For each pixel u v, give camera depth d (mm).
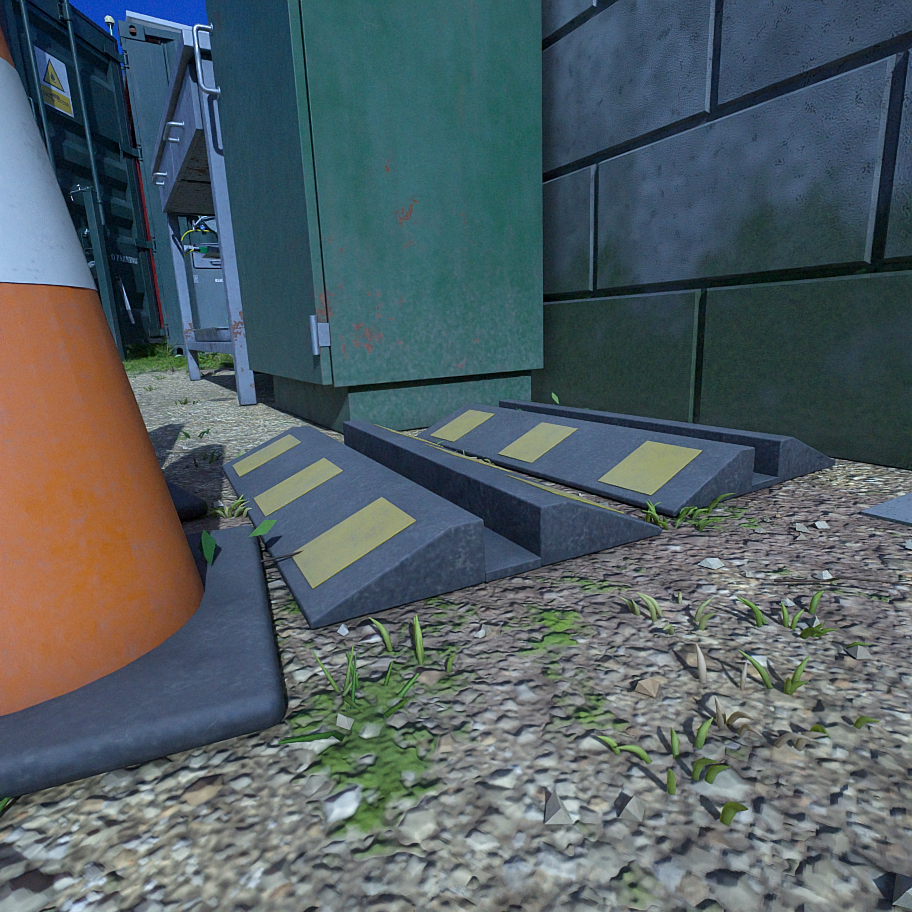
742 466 571
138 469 315
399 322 968
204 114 1339
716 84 784
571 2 974
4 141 265
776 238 740
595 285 1032
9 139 268
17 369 261
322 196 868
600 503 559
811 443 740
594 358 1053
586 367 1074
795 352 741
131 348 5313
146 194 4688
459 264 1006
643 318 943
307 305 926
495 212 1025
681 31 810
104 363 304
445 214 976
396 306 960
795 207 714
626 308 970
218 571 401
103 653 282
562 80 1018
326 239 882
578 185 1023
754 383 795
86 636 276
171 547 332
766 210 745
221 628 323
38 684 262
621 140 927
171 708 255
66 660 269
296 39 812
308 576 400
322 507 505
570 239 1060
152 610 307
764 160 738
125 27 4429
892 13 603
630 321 967
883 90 620
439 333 1010
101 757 236
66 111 3896
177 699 261
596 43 941
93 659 278
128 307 4314
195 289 4743
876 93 625
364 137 885
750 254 772
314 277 883
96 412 292
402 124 911
